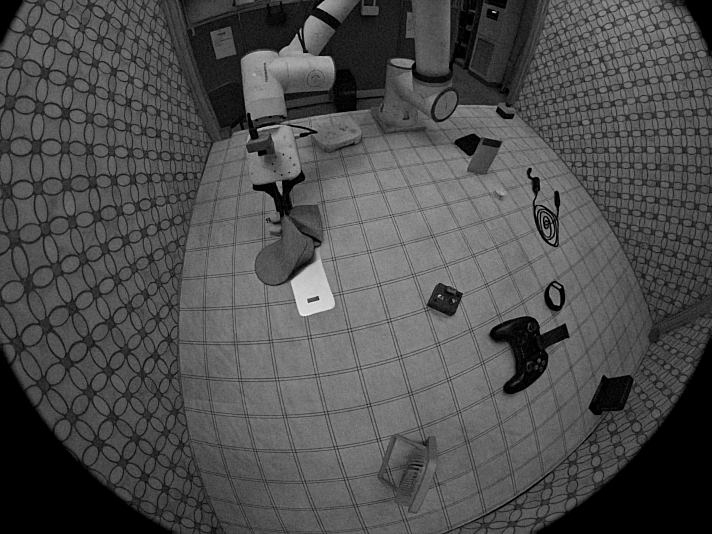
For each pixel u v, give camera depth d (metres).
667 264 0.206
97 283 0.177
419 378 0.315
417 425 0.252
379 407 0.282
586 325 0.309
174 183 0.481
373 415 0.272
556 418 0.184
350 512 0.118
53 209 0.117
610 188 0.480
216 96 1.085
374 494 0.151
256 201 0.574
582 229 0.493
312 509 0.120
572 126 0.614
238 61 1.755
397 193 0.590
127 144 0.298
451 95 0.552
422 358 0.340
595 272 0.395
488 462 0.166
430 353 0.345
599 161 0.517
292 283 0.438
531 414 0.215
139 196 0.333
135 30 0.257
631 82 0.287
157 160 0.411
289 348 0.354
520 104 0.880
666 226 0.229
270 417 0.259
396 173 0.636
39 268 0.074
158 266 0.356
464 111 0.884
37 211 0.086
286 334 0.371
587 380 0.215
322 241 0.503
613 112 0.404
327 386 0.310
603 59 0.365
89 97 0.178
